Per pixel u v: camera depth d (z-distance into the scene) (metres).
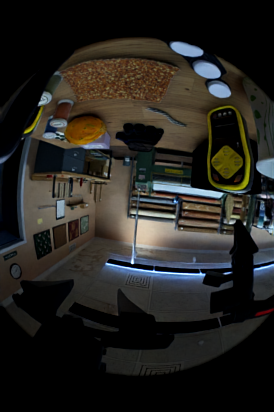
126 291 2.420
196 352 0.775
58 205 2.842
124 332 0.071
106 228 4.995
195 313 1.742
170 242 4.723
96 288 2.363
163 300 2.195
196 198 2.936
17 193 1.699
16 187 1.667
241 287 0.195
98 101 0.174
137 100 0.174
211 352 0.637
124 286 2.577
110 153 3.784
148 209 4.697
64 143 0.403
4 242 2.746
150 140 0.309
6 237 3.120
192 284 2.698
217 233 4.360
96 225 5.041
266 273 2.361
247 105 0.100
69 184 2.538
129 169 4.658
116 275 2.962
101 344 0.061
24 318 0.782
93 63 0.071
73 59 0.053
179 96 0.147
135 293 2.383
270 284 1.738
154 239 4.790
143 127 0.280
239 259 0.192
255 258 3.566
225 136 0.147
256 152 0.187
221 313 1.565
